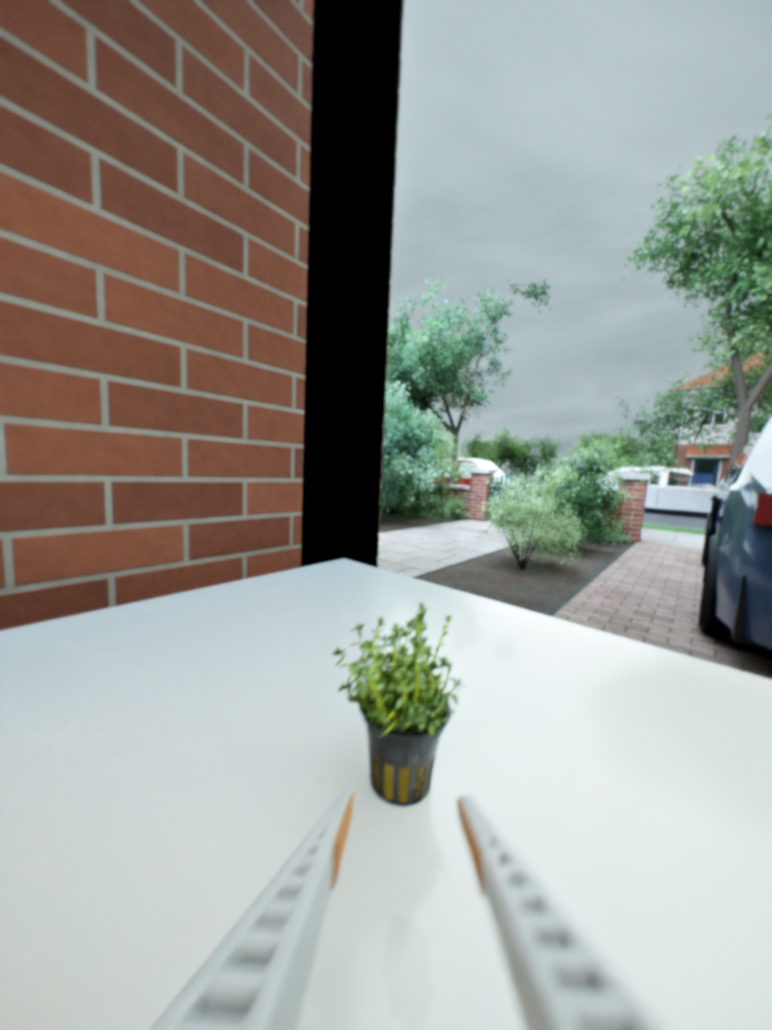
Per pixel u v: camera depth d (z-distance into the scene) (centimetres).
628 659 38.2
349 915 15.3
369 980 13.4
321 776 22.1
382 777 20.4
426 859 17.7
